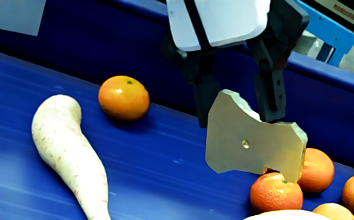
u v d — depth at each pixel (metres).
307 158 0.679
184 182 0.633
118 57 0.699
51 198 0.541
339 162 0.803
